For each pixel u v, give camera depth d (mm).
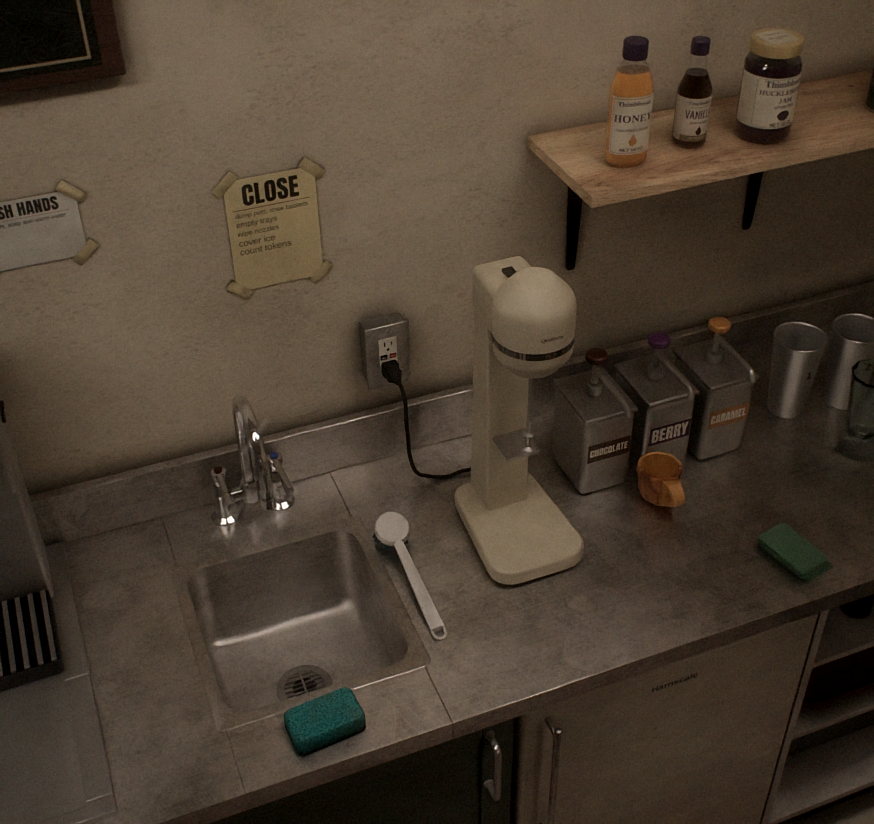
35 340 1844
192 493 2099
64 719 1744
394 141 1876
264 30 1692
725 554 2007
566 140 1945
